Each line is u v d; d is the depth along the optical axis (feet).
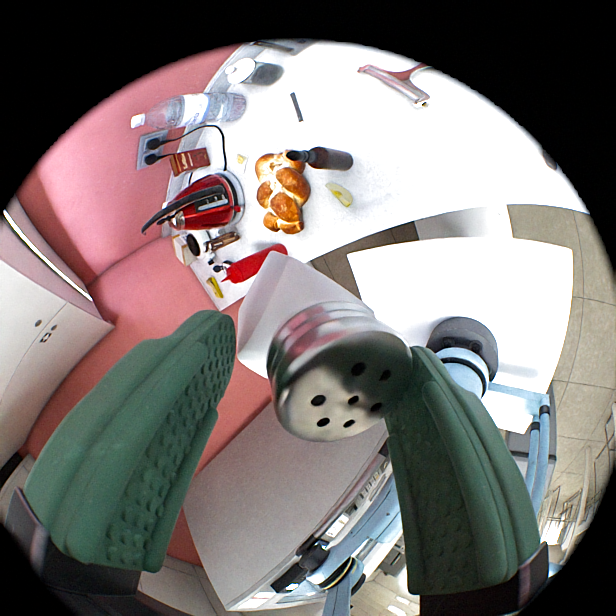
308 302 0.186
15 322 0.323
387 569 9.370
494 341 0.785
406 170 0.608
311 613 2.168
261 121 0.687
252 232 1.725
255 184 1.246
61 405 1.907
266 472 2.759
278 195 1.040
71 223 0.767
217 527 2.198
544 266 0.340
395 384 0.164
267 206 1.202
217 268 2.402
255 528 2.008
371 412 0.180
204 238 2.139
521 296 0.549
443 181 0.526
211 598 2.461
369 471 0.886
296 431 0.169
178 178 1.490
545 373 0.581
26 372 0.692
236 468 3.114
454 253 0.729
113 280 2.402
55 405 1.810
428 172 0.540
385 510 0.642
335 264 4.547
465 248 0.664
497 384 0.769
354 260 1.210
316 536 0.802
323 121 0.563
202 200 1.223
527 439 1.734
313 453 2.662
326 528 0.812
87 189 0.591
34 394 1.035
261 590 1.299
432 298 1.005
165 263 2.965
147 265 2.759
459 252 0.704
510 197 0.302
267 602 1.378
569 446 1.446
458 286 0.831
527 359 0.674
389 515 0.619
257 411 4.487
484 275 0.671
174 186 1.604
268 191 1.041
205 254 2.327
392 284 1.144
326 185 0.918
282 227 1.276
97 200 0.847
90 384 2.332
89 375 2.314
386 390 0.166
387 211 0.881
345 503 0.847
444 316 1.016
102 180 0.659
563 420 1.671
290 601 1.660
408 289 1.086
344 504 0.846
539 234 0.916
